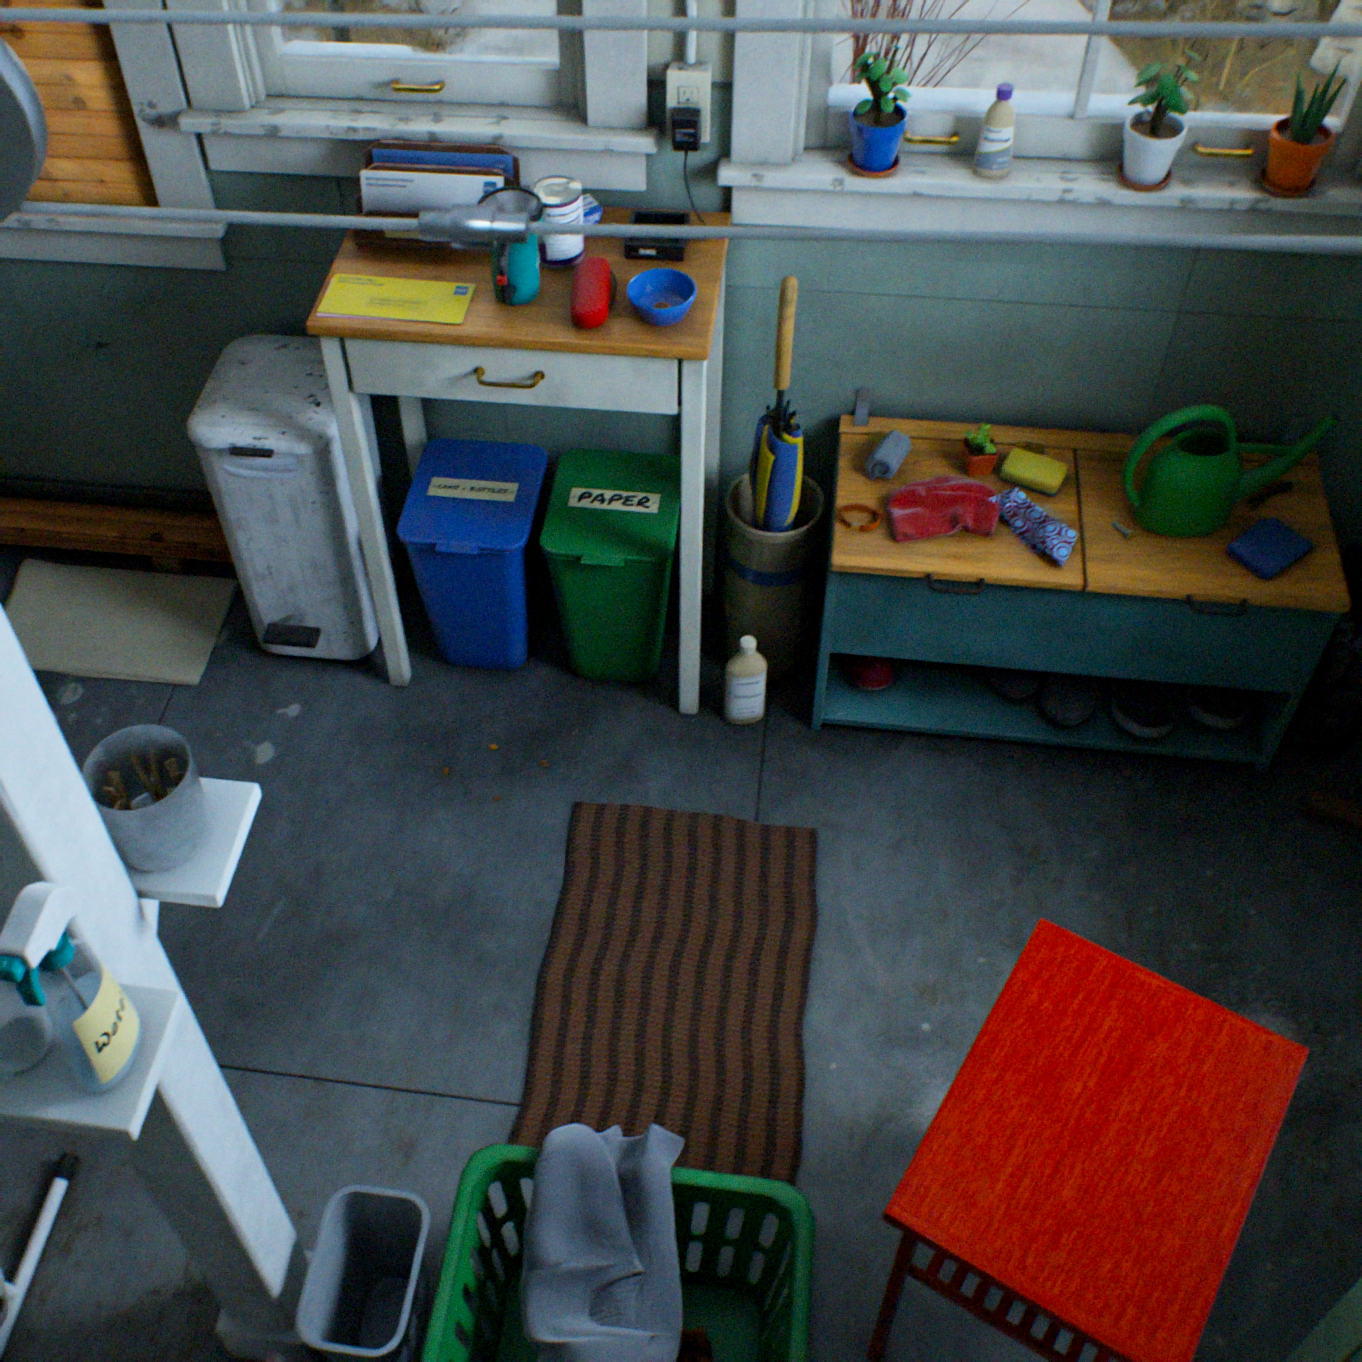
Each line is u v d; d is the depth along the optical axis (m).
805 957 2.585
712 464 2.902
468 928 2.663
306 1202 2.352
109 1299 2.267
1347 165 2.364
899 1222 1.761
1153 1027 1.905
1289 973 2.541
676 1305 1.989
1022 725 2.859
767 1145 2.374
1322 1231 2.260
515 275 2.341
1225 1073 1.861
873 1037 2.495
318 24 0.746
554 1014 2.536
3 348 3.034
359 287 2.431
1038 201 2.434
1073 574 2.518
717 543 3.125
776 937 2.615
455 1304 1.995
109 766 1.477
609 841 2.764
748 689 2.860
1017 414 2.769
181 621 3.175
